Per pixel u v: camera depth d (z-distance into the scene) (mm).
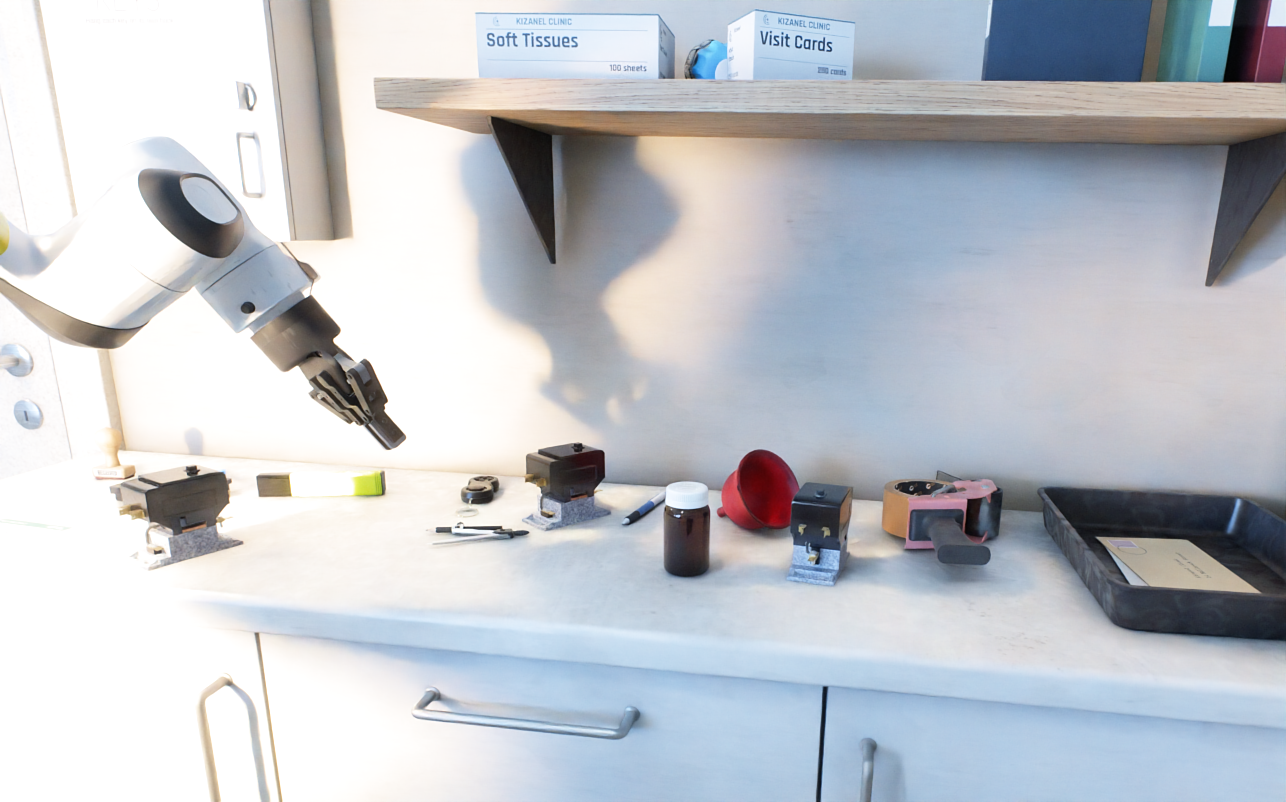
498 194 1159
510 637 801
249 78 1064
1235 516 1071
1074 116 812
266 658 864
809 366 1164
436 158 1157
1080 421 1134
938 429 1163
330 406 950
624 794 849
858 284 1126
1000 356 1126
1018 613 844
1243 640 800
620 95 861
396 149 1161
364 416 923
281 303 862
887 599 868
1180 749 755
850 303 1134
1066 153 1050
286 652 858
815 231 1115
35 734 933
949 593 887
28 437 1361
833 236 1114
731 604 846
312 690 866
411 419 1266
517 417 1242
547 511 1053
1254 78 824
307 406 1283
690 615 819
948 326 1124
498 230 1172
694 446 1217
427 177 1166
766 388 1180
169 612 846
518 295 1193
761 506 1090
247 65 1060
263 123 1076
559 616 809
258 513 1066
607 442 1233
